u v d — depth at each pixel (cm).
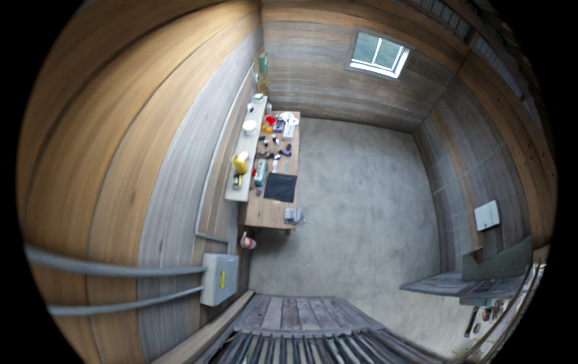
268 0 128.4
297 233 247.3
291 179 188.0
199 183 90.5
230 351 62.4
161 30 32.4
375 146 319.5
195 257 82.5
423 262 213.0
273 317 125.3
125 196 36.6
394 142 326.9
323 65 229.0
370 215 257.2
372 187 279.2
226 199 132.3
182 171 72.3
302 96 297.1
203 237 94.7
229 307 124.9
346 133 332.2
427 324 152.2
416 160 307.4
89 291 13.8
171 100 55.0
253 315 124.9
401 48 173.1
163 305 45.8
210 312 89.0
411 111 278.4
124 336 17.7
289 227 165.6
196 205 87.4
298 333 92.3
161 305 44.5
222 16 70.1
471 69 109.2
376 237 240.7
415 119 295.5
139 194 43.6
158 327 36.8
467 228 158.6
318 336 90.1
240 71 133.0
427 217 250.0
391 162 303.0
